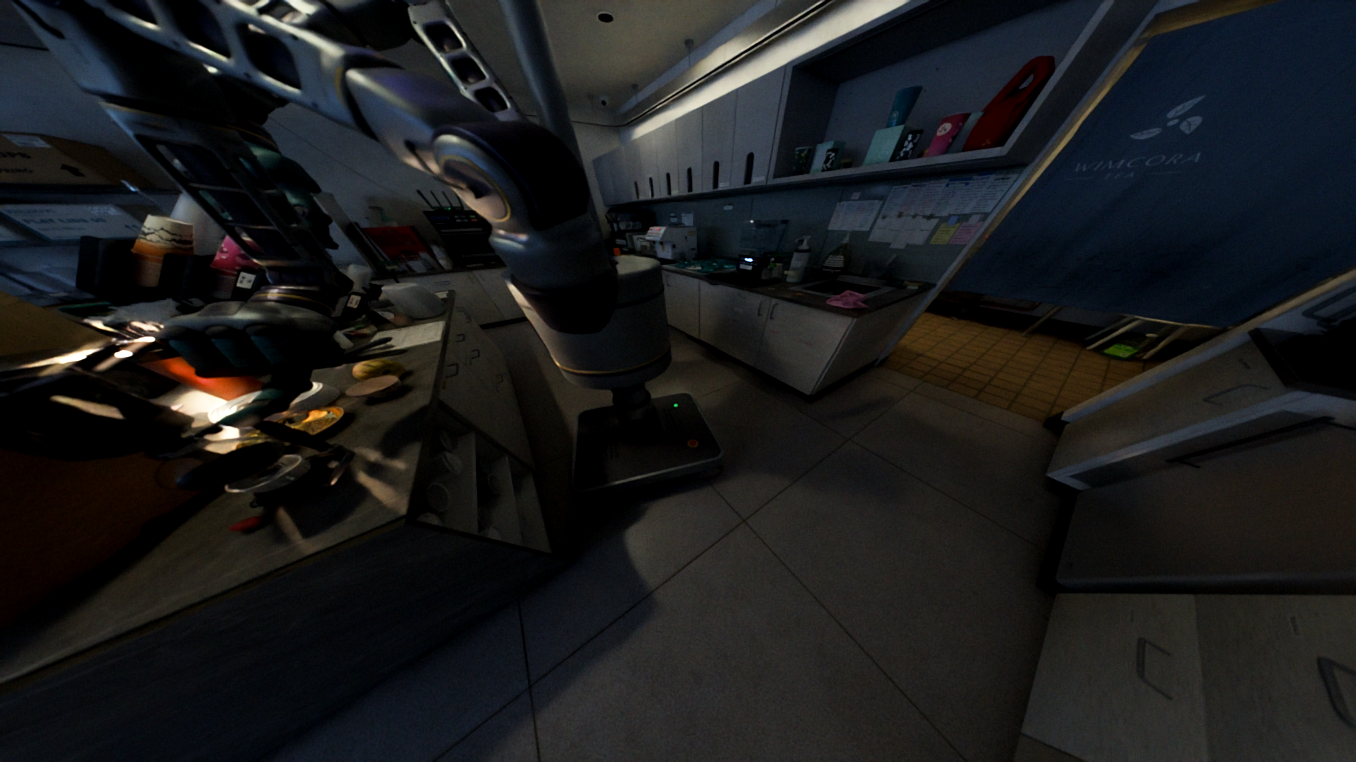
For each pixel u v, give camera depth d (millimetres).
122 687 314
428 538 438
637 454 1082
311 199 500
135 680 317
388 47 511
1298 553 486
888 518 1038
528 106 2421
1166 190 925
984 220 1247
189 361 357
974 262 1379
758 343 1755
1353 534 460
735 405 1675
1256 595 489
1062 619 693
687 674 699
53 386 258
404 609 534
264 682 445
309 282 472
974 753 587
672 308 2503
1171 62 829
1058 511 1044
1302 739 354
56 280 1792
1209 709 424
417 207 2654
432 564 489
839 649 732
